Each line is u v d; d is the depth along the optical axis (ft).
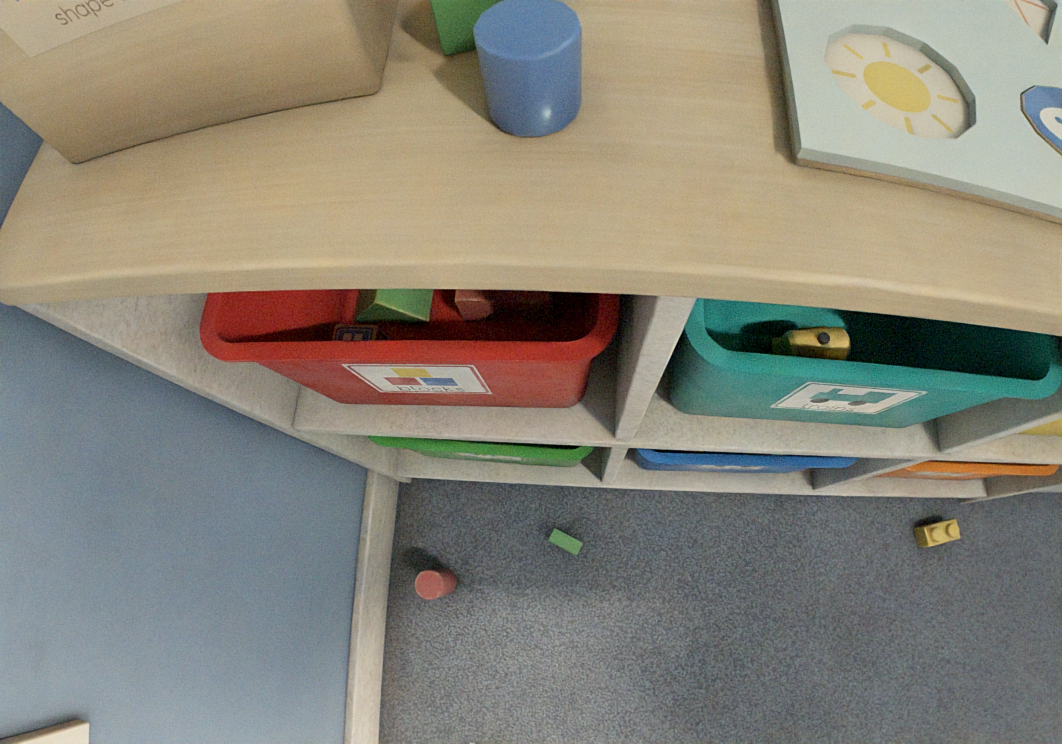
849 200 0.523
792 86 0.533
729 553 2.398
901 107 0.546
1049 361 0.894
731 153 0.538
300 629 1.625
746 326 1.448
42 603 0.689
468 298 1.332
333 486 1.881
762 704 2.218
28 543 0.670
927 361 1.313
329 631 1.840
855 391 1.044
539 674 2.269
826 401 1.141
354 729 1.930
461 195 0.525
